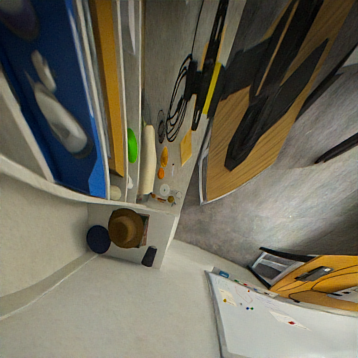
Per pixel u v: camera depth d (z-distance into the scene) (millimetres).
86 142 485
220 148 981
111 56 532
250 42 1174
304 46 857
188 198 1630
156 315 674
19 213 509
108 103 528
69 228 740
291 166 1364
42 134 531
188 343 581
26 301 517
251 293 1181
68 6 407
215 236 1906
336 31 847
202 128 905
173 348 546
